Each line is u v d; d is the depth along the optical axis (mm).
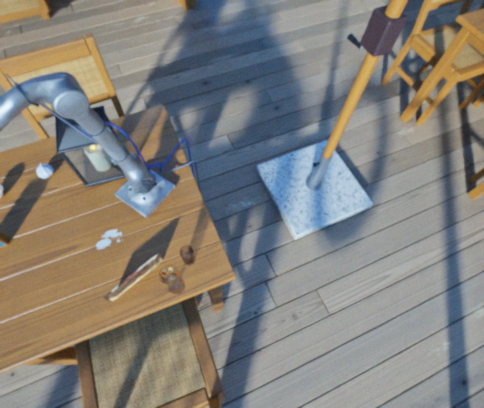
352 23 2756
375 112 2247
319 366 1470
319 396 1423
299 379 1443
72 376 1433
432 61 1921
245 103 2267
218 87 2342
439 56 1869
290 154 1976
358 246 1759
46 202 1027
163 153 1128
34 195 1038
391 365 1476
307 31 2688
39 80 580
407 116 2148
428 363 1481
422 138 2140
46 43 2569
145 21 2726
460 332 1549
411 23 2773
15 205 1020
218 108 2240
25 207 1017
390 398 1412
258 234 1785
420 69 2452
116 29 2667
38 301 876
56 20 2721
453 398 1414
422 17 1892
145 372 1058
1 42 2570
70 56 1269
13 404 1376
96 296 886
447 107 2285
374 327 1576
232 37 2632
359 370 1464
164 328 1126
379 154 2068
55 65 1276
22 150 1126
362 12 2840
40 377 1428
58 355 1100
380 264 1711
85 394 1021
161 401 1019
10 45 2553
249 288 1658
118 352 1086
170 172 1089
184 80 2374
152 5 2844
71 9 2802
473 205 1896
